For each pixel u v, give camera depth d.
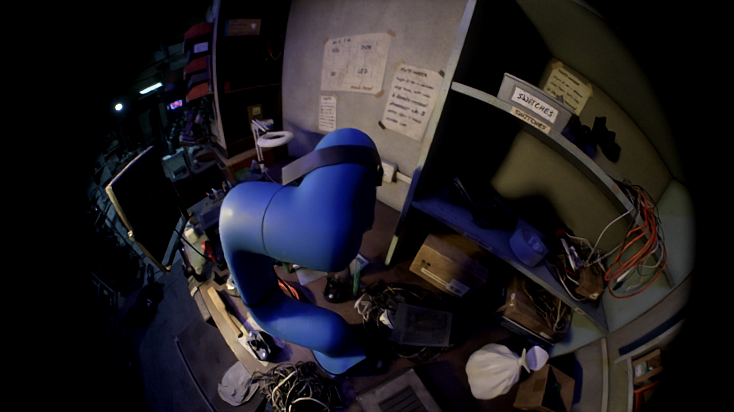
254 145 0.940
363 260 0.658
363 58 0.519
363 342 0.463
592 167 0.169
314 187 0.136
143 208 0.164
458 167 0.630
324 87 0.695
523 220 0.545
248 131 0.938
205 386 0.454
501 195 0.592
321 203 0.135
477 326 0.559
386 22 0.371
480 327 0.558
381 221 0.846
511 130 0.441
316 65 0.623
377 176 0.218
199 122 0.533
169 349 0.503
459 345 0.501
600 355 0.302
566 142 0.183
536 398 0.279
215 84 0.428
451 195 0.462
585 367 0.345
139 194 0.144
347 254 0.147
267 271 0.209
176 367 0.453
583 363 0.371
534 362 0.274
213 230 0.497
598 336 0.279
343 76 0.614
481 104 0.302
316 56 0.585
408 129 0.649
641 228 0.121
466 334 0.533
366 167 0.158
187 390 0.393
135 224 0.137
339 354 0.323
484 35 0.209
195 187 1.282
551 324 0.425
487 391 0.325
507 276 0.667
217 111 0.548
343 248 0.140
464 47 0.186
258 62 0.731
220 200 0.700
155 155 0.181
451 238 0.610
